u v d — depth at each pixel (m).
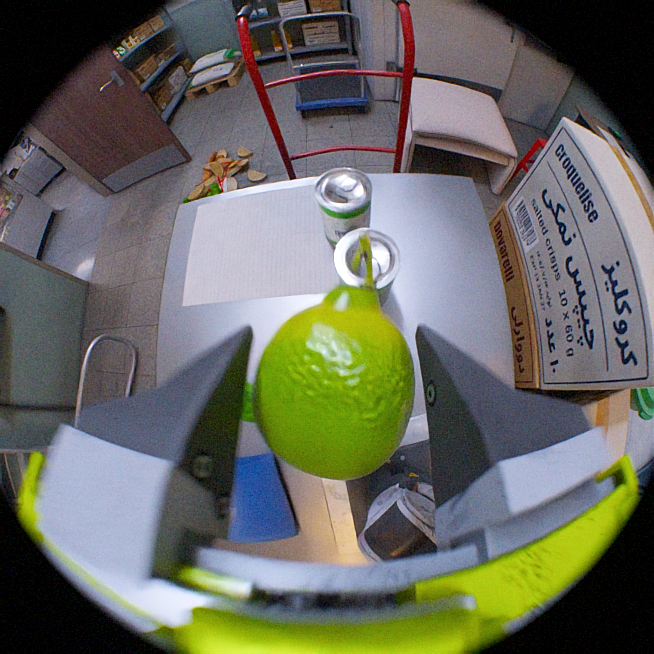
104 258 1.577
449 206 0.402
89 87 0.579
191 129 1.728
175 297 0.435
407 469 0.304
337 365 0.076
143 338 1.387
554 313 0.305
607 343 0.186
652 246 0.114
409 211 0.409
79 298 1.464
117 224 1.624
